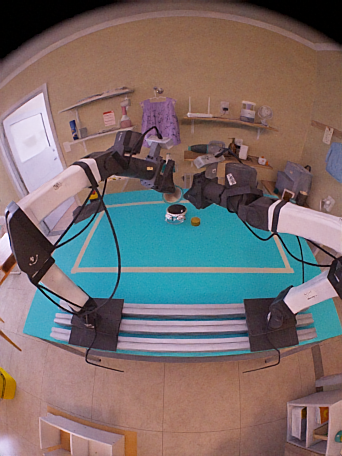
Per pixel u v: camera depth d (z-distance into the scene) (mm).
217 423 985
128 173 375
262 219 335
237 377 1198
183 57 585
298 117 905
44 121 1343
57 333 541
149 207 1026
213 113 1055
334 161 784
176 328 560
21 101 524
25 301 1582
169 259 781
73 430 730
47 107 749
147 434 934
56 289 344
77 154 1306
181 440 909
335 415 463
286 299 411
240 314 592
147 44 435
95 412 1007
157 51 518
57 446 716
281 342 507
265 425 925
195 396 1127
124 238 869
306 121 910
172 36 369
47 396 1013
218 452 827
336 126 613
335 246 232
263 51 395
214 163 365
